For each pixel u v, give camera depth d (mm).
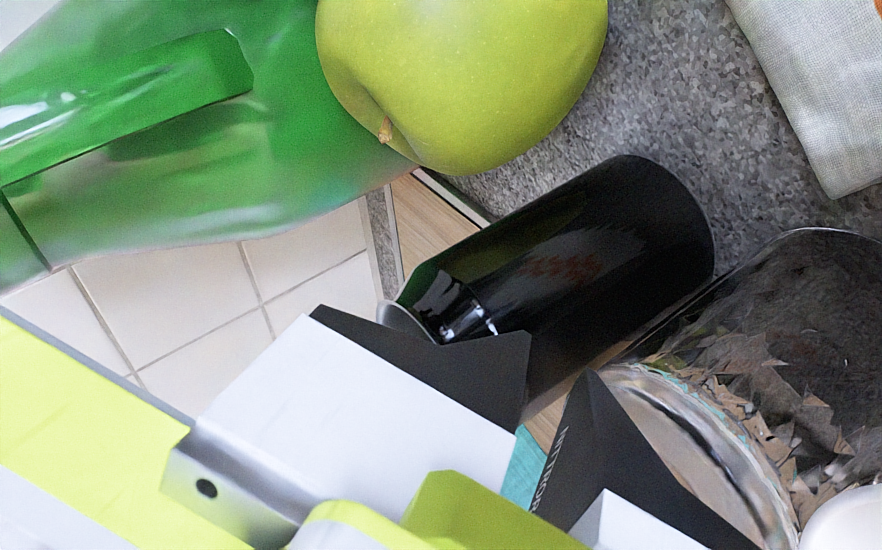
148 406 94
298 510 80
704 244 247
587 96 279
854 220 209
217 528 85
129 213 275
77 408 90
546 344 220
